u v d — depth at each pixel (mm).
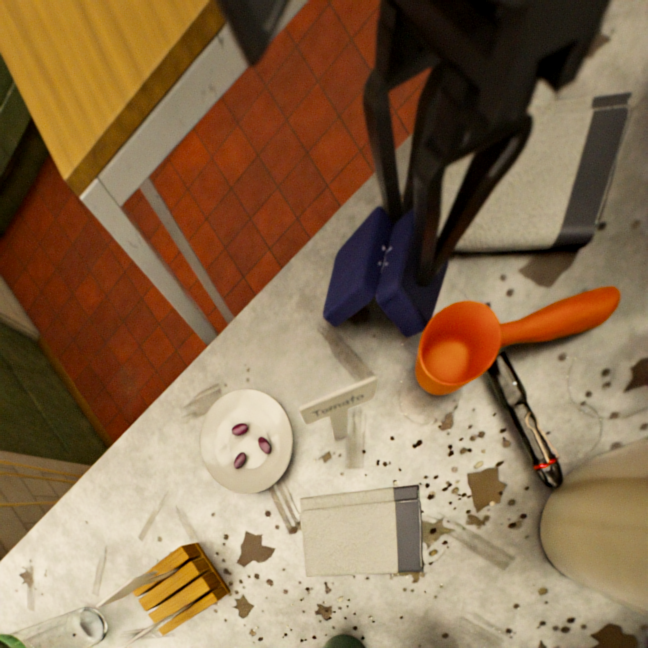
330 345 242
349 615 284
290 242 1004
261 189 993
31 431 1016
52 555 362
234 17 89
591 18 82
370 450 250
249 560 298
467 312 192
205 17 207
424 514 250
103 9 216
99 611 361
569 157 178
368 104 144
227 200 1024
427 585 261
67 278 1224
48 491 883
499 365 204
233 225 1035
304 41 890
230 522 295
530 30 81
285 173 968
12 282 1289
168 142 256
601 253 193
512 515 235
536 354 211
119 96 225
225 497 291
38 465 905
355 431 250
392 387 237
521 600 245
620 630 232
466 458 234
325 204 959
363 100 146
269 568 295
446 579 256
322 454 261
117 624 359
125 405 1275
